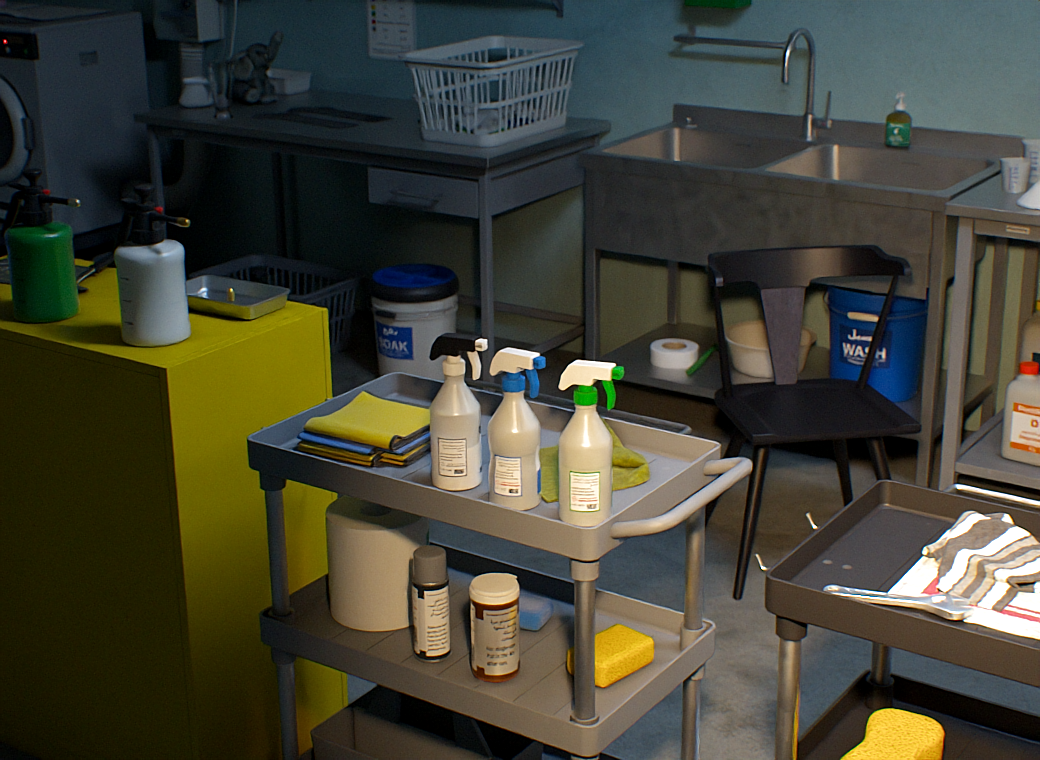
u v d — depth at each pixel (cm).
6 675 356.6
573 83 586.6
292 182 677.5
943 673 387.1
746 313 571.6
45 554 336.4
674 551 452.6
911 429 412.2
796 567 243.4
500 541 460.6
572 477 259.7
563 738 264.7
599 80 580.1
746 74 546.9
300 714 349.3
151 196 680.9
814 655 396.3
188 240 722.3
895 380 499.3
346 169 658.7
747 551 423.0
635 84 572.2
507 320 632.7
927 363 472.5
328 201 668.9
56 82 651.3
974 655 218.4
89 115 667.9
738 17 543.0
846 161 523.5
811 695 378.6
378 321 578.7
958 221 474.9
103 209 682.4
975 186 469.5
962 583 238.2
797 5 530.0
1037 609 232.1
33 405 325.1
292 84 641.0
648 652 287.7
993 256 515.3
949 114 511.0
